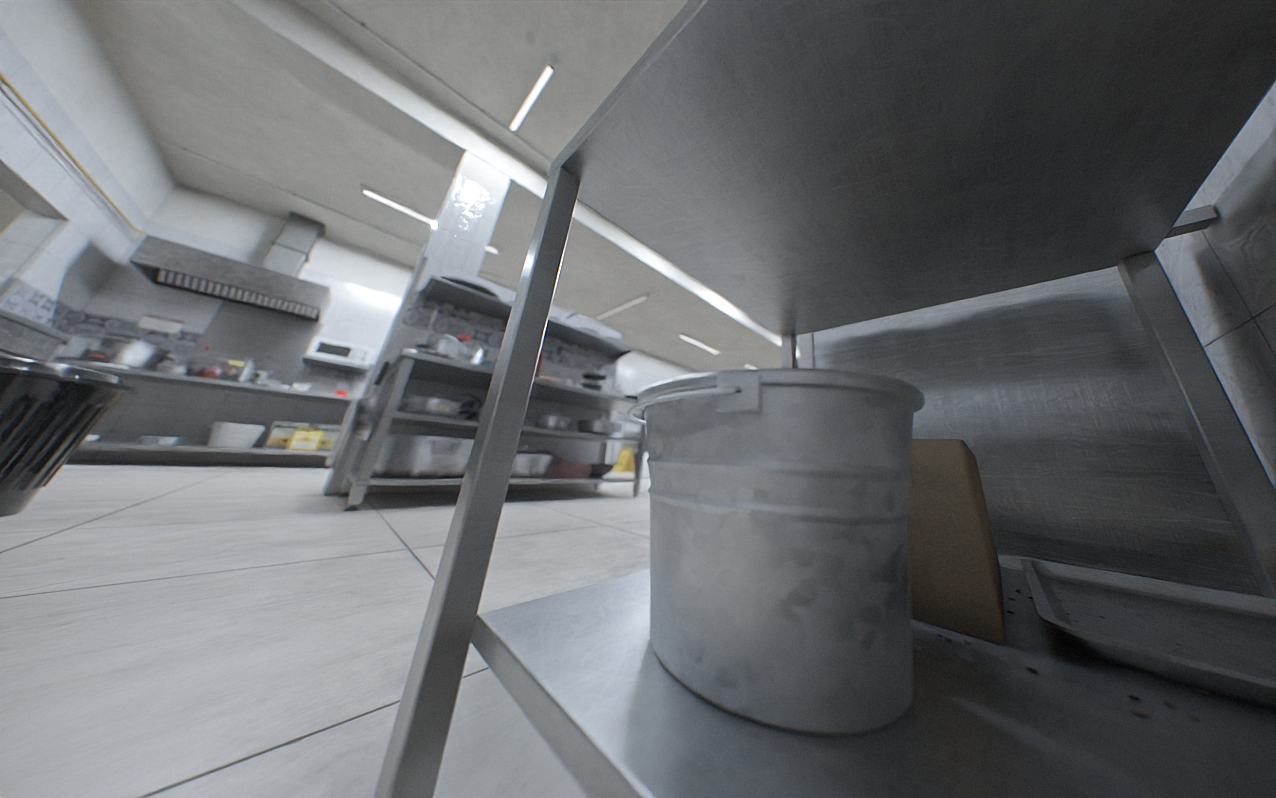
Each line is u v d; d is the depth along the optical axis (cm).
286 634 42.5
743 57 27.7
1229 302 42.9
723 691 17.2
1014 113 30.7
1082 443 54.4
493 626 23.9
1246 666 24.0
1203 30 24.5
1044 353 60.5
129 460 262.3
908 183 38.8
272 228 340.6
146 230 285.9
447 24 179.6
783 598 17.2
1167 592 37.8
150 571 59.3
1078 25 24.6
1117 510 50.1
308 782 24.3
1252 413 43.4
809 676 16.3
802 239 49.3
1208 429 40.3
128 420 264.9
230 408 302.2
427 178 283.3
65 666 34.6
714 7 24.7
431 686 23.0
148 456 268.6
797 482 18.4
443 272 203.9
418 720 22.2
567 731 15.9
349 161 270.6
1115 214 41.5
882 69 27.9
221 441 264.7
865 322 84.1
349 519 108.0
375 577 62.2
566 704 16.8
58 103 187.8
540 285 34.4
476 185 228.2
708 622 18.4
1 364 83.3
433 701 22.9
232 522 96.0
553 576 67.8
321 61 178.9
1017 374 62.1
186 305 294.3
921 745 15.5
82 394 95.1
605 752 14.3
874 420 19.5
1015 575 44.1
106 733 27.3
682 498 21.3
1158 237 44.9
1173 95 28.6
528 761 26.9
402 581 61.1
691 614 19.2
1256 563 36.4
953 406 67.1
